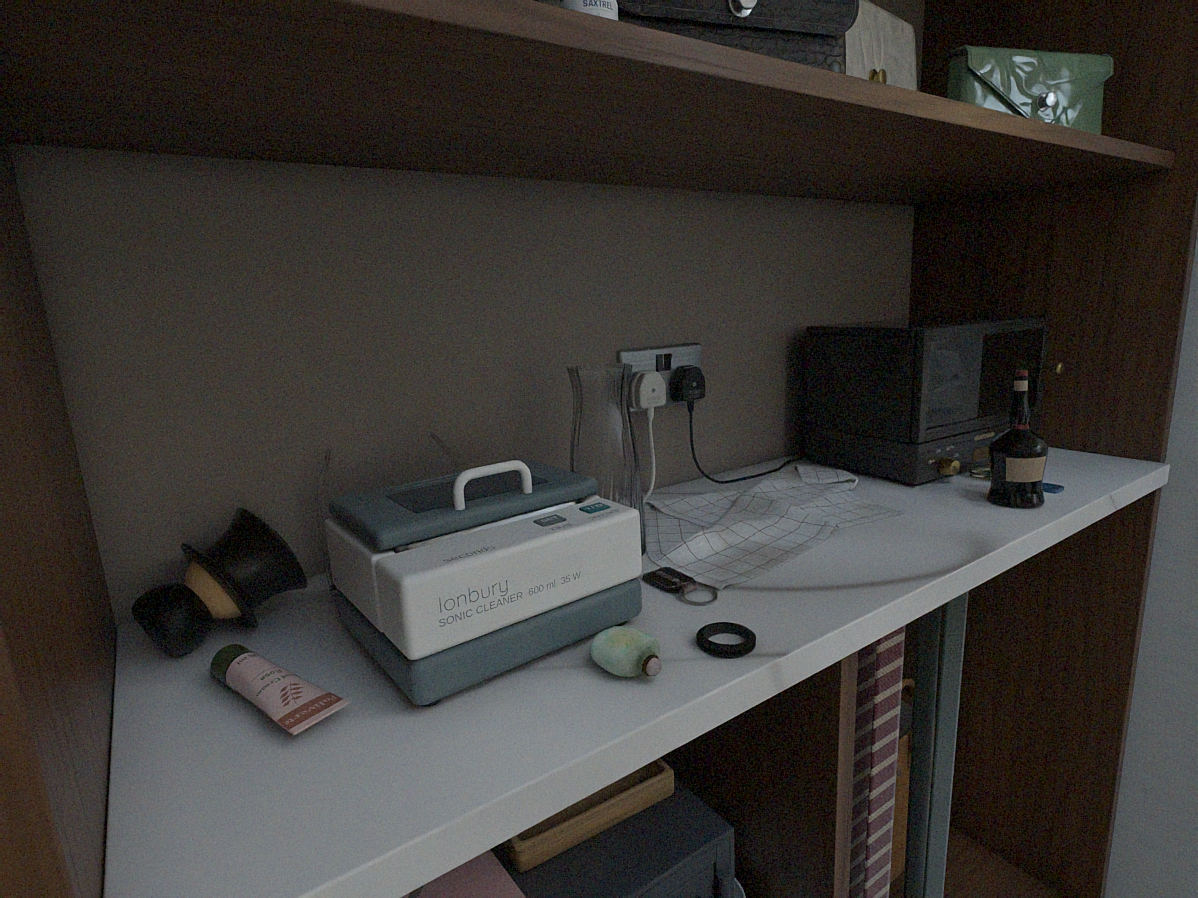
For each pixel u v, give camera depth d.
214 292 0.615
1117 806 1.141
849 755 0.613
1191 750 1.041
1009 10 1.042
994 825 1.284
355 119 0.499
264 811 0.374
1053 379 1.076
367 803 0.376
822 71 0.494
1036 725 1.187
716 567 0.674
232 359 0.632
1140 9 0.914
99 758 0.394
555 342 0.830
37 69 0.372
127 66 0.374
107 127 0.491
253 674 0.469
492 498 0.533
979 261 1.139
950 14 1.113
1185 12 0.878
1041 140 0.695
